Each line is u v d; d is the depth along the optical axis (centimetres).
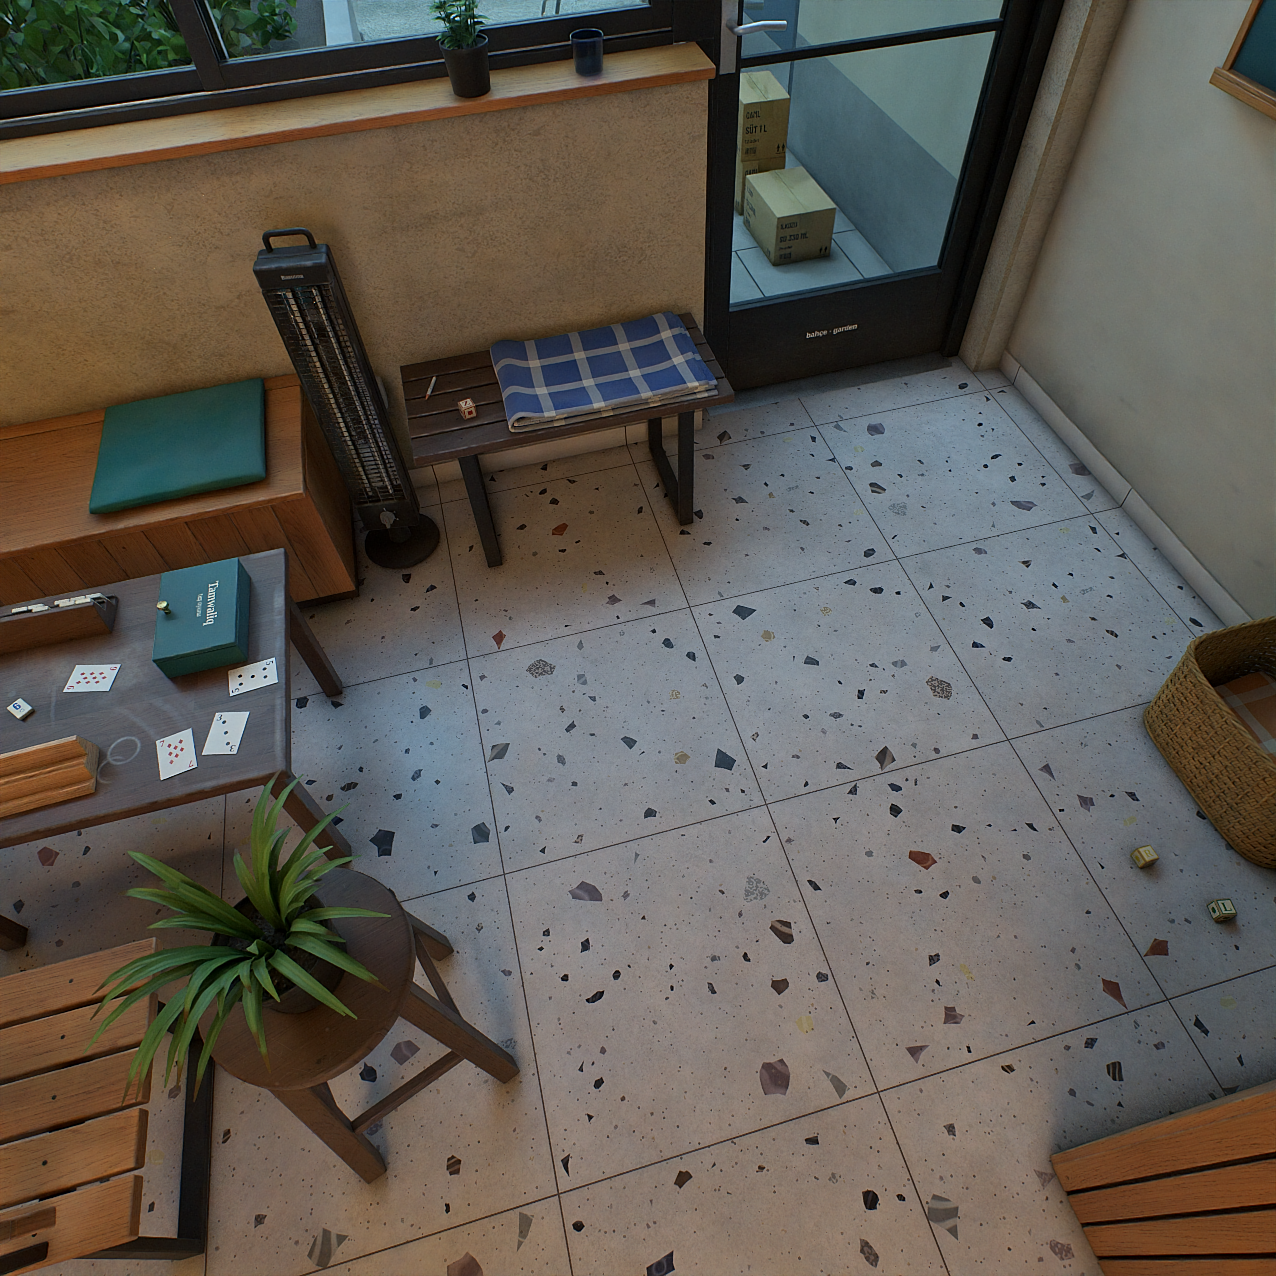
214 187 179.6
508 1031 161.3
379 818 189.2
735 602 223.3
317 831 105.8
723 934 170.8
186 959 95.6
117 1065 119.5
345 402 201.0
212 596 161.8
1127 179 211.2
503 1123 151.9
